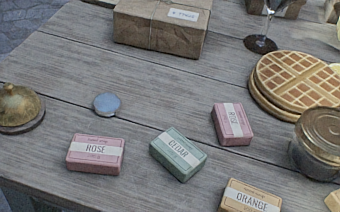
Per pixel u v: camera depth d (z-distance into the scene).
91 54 0.691
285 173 0.533
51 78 0.629
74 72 0.647
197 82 0.664
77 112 0.577
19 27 2.033
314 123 0.504
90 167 0.484
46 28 0.737
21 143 0.521
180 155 0.501
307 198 0.505
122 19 0.678
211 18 0.839
